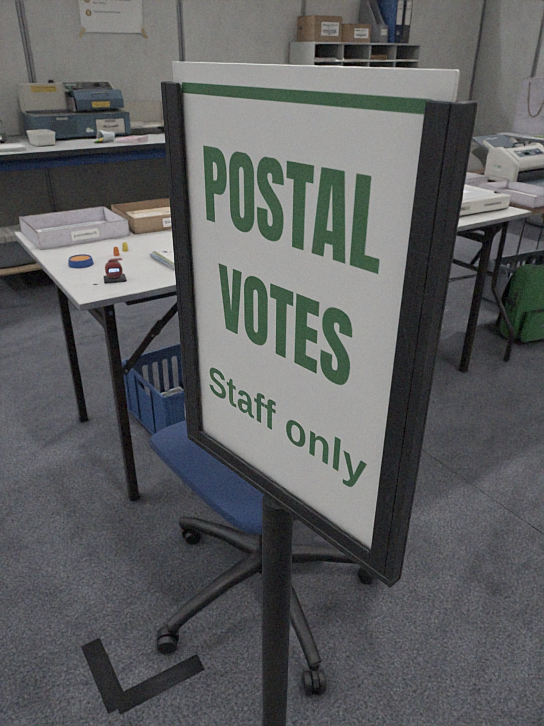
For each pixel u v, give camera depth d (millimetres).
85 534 1787
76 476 2029
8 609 1546
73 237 1881
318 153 311
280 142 328
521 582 1637
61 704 1323
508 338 2758
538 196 2373
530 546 1757
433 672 1397
